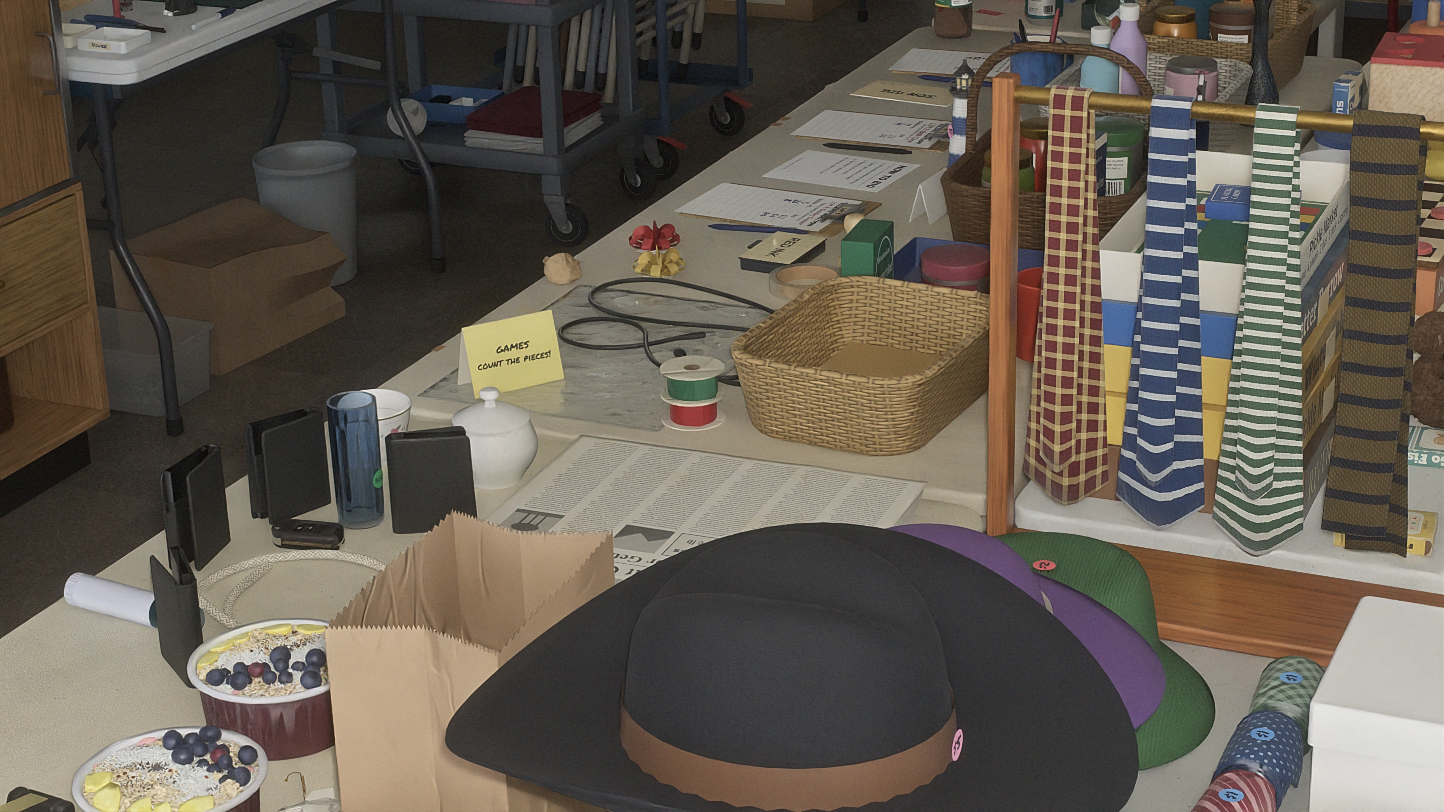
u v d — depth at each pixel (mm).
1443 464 2647
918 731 1503
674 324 3096
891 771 1494
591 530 2483
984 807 1496
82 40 4414
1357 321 2204
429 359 3017
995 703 1608
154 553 2544
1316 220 2729
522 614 1932
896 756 1493
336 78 5524
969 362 2781
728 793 1495
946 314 2919
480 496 2651
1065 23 4424
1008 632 1650
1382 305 2187
